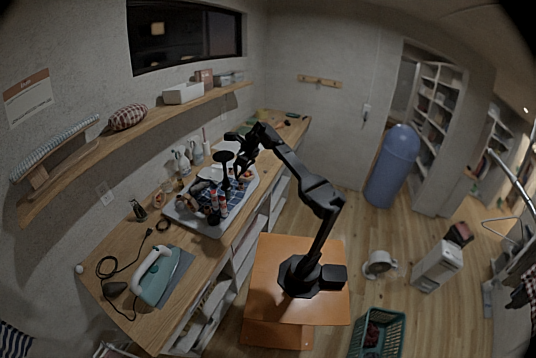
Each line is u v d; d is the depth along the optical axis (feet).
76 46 1.141
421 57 6.256
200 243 2.649
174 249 2.344
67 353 1.551
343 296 2.253
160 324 1.748
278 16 4.700
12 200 0.977
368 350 3.252
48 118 1.254
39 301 1.294
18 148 0.953
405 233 5.997
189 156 4.227
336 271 2.374
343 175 7.723
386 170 6.105
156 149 3.254
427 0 1.308
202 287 2.224
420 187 6.494
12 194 0.971
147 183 3.295
